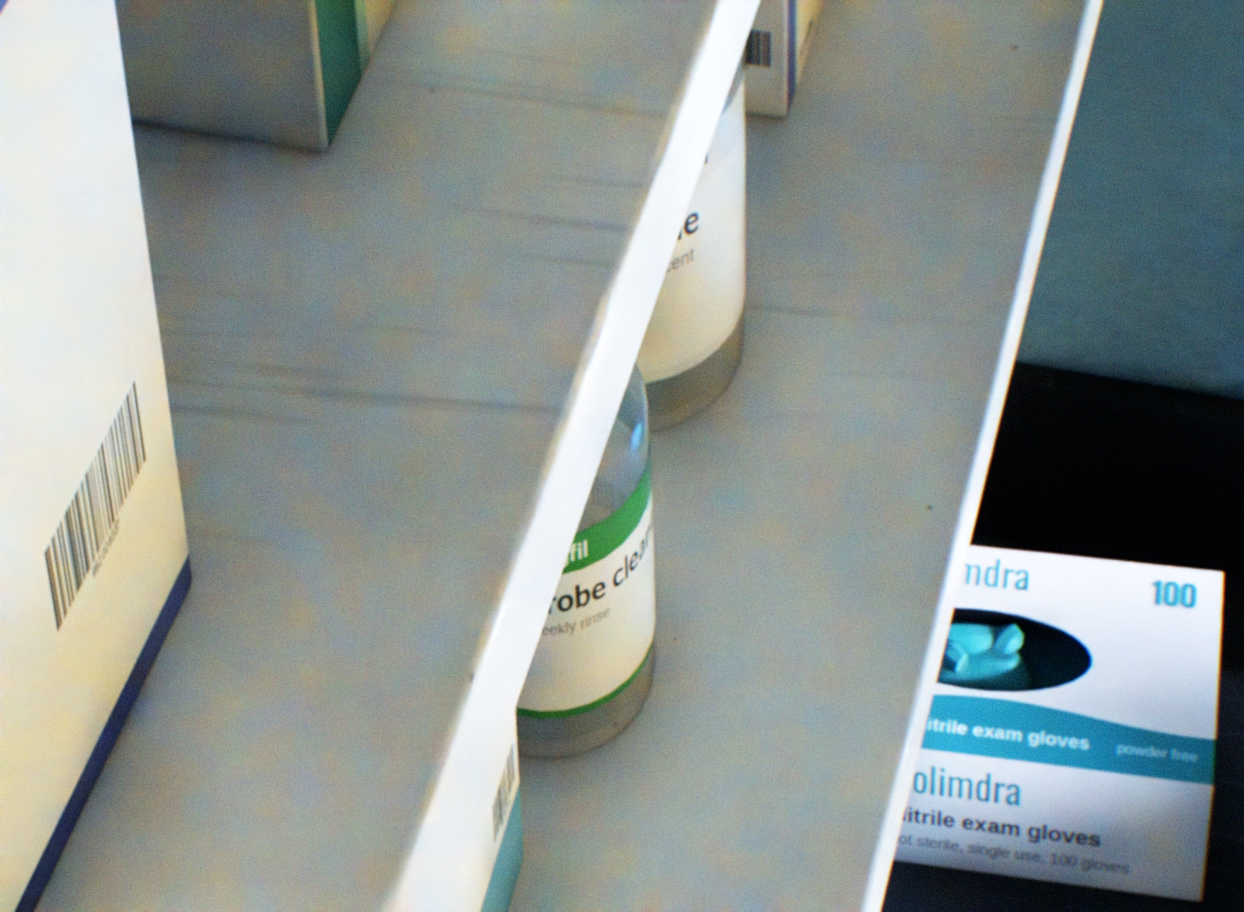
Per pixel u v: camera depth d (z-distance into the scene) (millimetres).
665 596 914
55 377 397
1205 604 1599
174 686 439
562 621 849
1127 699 1565
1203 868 1556
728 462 946
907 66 1054
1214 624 1589
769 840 852
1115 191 1613
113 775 430
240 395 476
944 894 1591
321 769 426
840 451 943
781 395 961
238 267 495
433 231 495
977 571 1633
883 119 1038
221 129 515
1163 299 1638
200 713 436
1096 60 1576
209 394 477
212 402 476
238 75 507
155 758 431
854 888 838
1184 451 1662
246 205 505
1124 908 1572
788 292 990
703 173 911
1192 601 1601
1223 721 1640
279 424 471
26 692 403
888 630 895
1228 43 1544
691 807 863
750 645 898
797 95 1051
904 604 900
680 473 945
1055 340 1677
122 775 430
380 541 452
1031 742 1556
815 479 936
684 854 852
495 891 830
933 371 959
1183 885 1566
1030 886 1588
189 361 482
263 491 462
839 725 875
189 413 475
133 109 520
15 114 376
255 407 474
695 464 947
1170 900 1571
